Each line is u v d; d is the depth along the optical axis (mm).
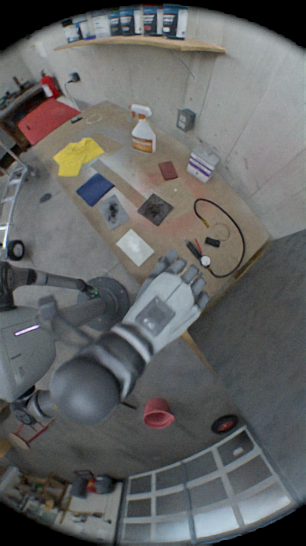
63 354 1564
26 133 754
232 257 692
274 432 104
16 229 1610
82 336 165
